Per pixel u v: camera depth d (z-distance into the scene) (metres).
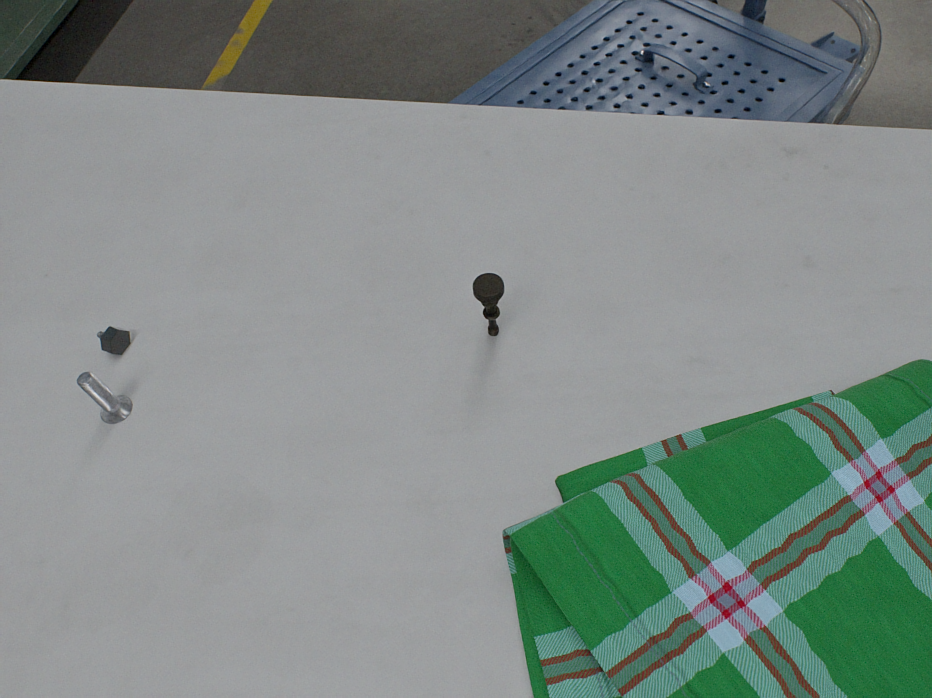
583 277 0.441
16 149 0.558
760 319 0.413
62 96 0.587
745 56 1.435
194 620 0.356
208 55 1.919
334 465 0.392
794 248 0.436
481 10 1.901
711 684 0.304
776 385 0.390
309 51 1.884
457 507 0.372
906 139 0.472
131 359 0.442
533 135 0.509
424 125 0.526
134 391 0.430
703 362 0.402
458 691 0.327
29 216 0.518
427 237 0.470
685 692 0.304
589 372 0.406
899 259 0.424
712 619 0.318
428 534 0.367
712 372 0.398
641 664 0.313
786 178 0.465
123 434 0.415
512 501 0.371
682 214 0.459
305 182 0.507
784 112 1.337
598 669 0.320
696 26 1.498
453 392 0.408
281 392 0.419
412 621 0.345
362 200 0.493
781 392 0.388
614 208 0.467
